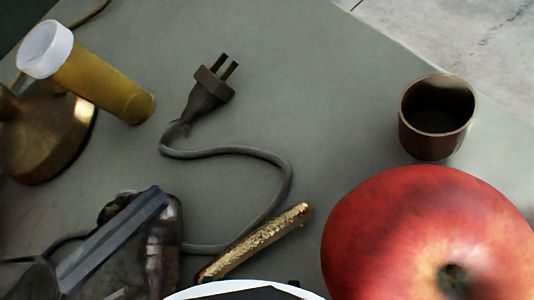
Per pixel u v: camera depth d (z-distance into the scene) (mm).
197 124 232
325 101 195
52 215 263
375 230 96
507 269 86
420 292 88
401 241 91
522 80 868
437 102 159
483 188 98
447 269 92
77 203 255
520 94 858
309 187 180
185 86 251
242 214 191
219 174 208
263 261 176
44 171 268
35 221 269
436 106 163
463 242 89
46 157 262
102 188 249
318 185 178
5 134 272
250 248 166
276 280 169
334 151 181
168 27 289
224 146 208
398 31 1079
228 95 220
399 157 165
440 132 161
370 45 196
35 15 458
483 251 88
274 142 200
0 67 412
